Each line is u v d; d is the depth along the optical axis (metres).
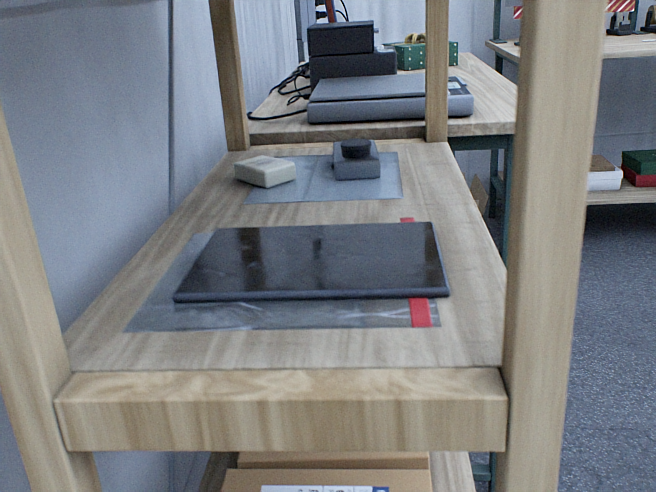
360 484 0.726
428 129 1.037
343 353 0.457
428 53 0.990
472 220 0.693
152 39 0.981
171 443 0.433
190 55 1.192
